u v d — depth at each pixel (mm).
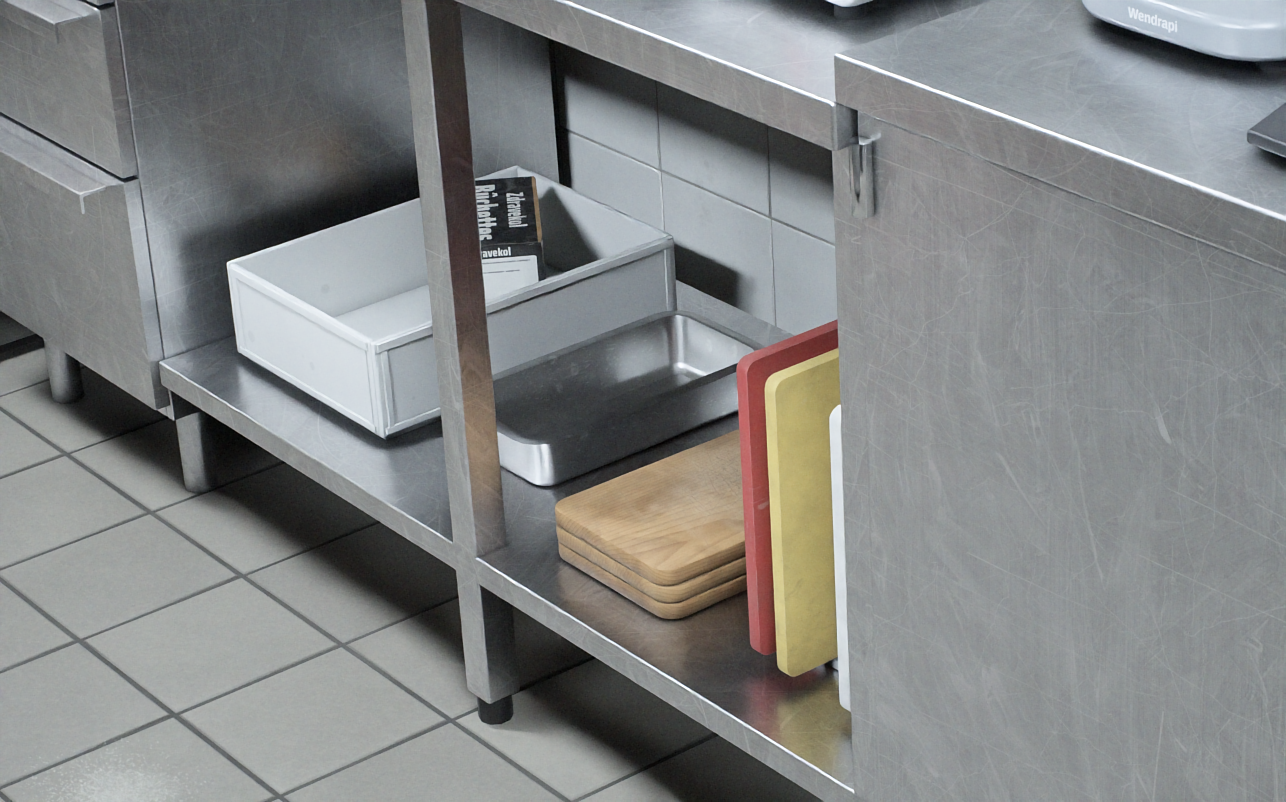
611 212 3579
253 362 3552
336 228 3582
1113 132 2145
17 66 3600
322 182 3632
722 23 2510
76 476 3767
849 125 2355
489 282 3463
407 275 3665
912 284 2358
